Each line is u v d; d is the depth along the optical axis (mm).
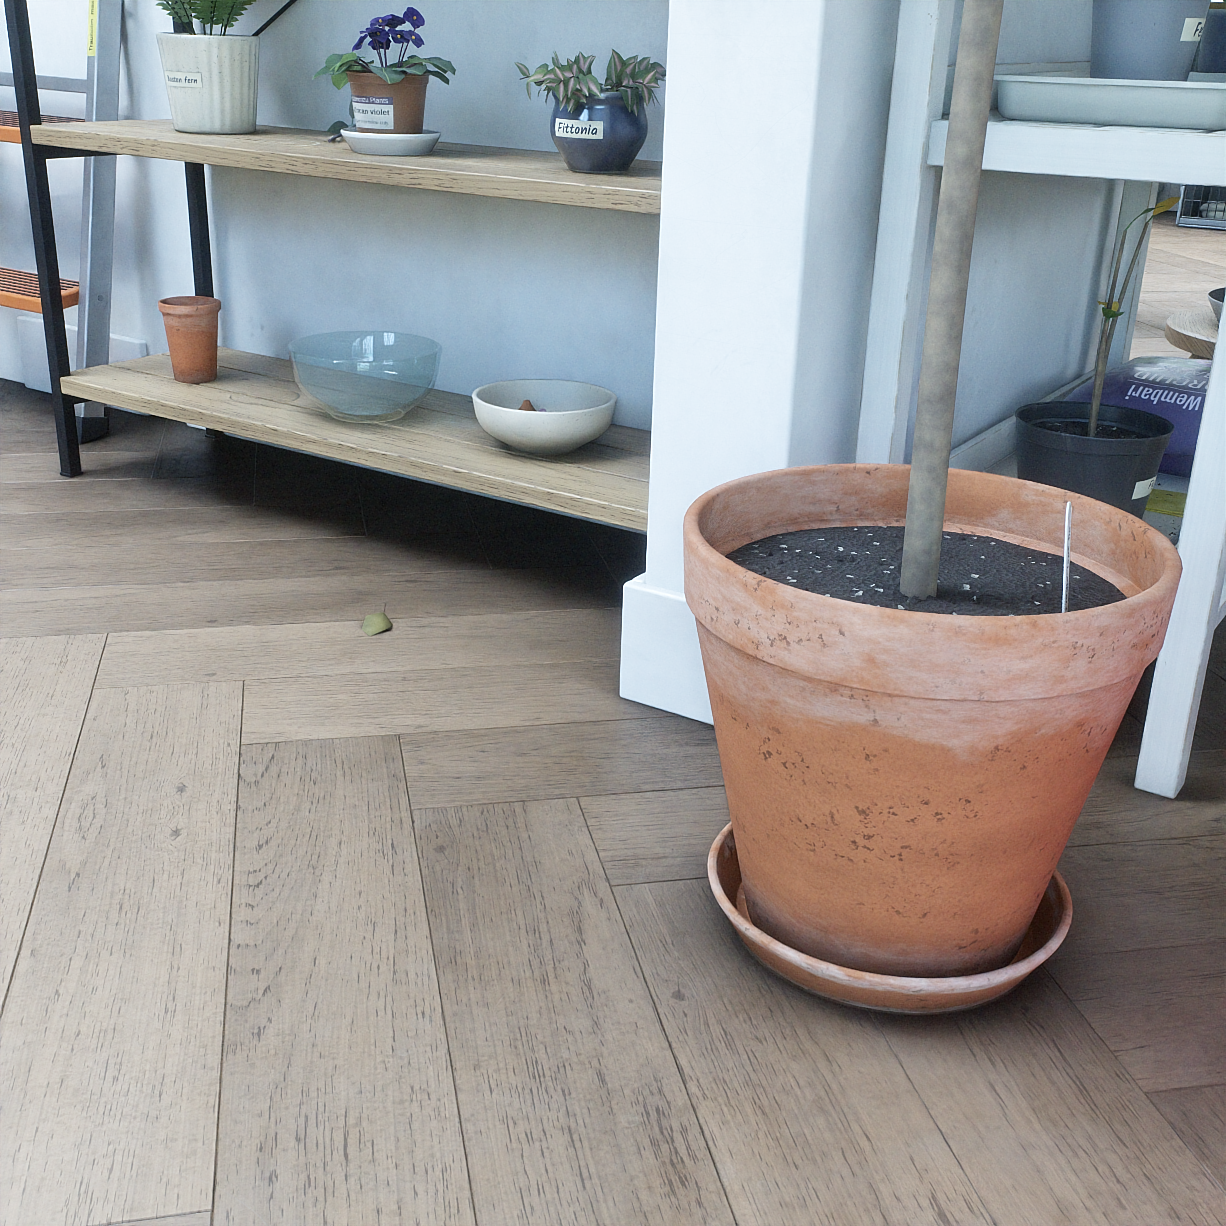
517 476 1631
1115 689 896
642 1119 886
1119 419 1419
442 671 1479
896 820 911
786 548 1066
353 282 2053
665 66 1696
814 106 1165
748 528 1093
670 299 1286
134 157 2218
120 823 1188
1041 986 1022
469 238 1921
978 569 1032
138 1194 821
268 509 1943
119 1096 893
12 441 2203
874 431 1326
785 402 1254
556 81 1494
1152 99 1179
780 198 1202
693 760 1317
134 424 2314
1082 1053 957
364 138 1656
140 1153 850
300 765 1287
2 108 2348
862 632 846
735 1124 884
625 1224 809
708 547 929
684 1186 837
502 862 1148
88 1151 850
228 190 2132
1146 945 1072
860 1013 987
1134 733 1396
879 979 958
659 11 1680
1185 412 1606
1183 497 1548
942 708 859
